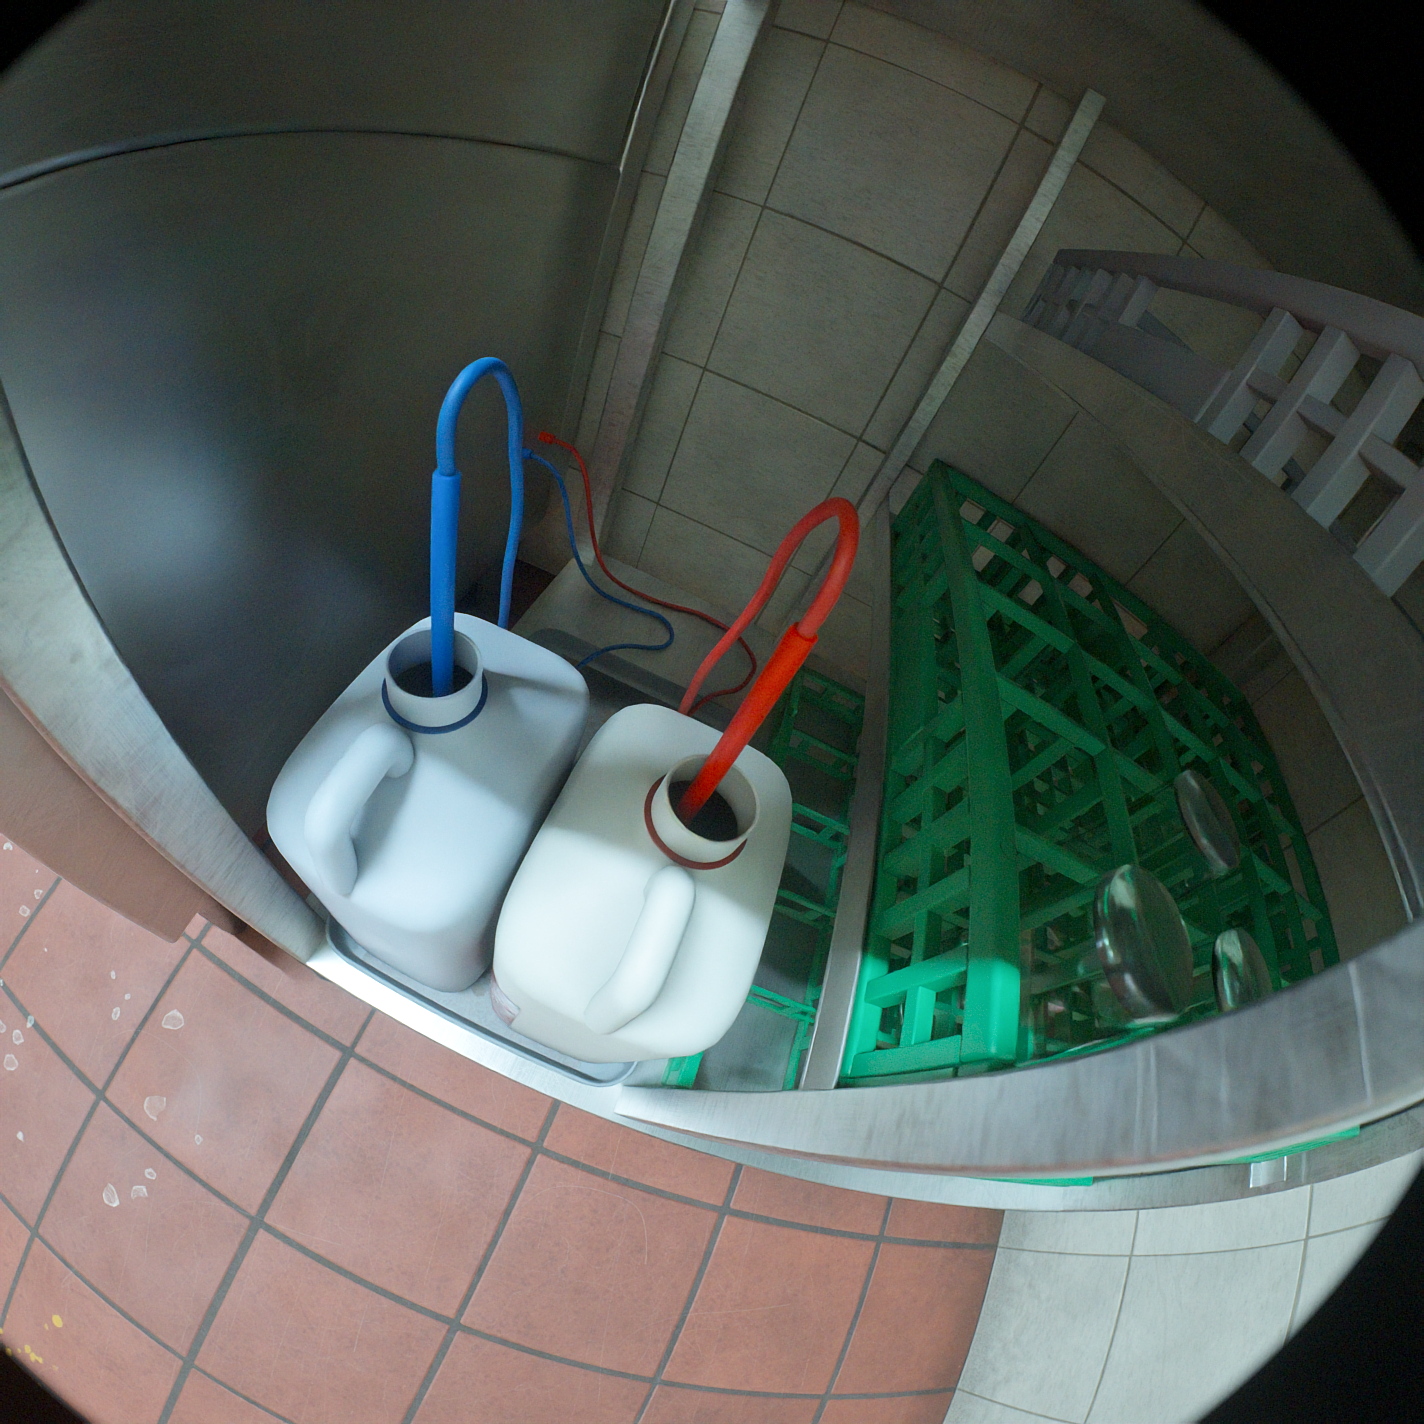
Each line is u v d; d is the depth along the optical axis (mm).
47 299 89
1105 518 501
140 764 154
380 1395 219
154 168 92
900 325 463
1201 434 112
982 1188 361
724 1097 214
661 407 628
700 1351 312
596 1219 386
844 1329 336
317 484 293
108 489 159
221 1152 322
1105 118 203
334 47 109
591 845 232
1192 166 176
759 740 627
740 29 243
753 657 700
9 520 77
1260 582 84
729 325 529
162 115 78
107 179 79
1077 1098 70
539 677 285
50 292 89
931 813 229
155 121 77
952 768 228
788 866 537
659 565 802
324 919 390
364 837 215
